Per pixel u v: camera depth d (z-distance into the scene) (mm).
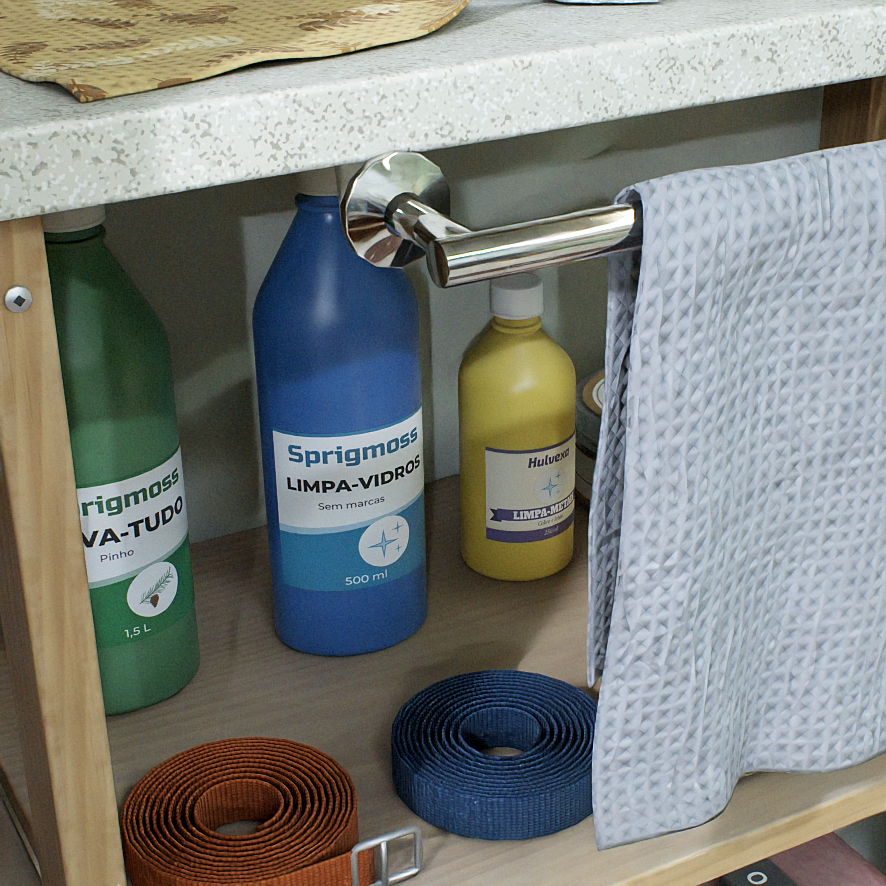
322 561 817
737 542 533
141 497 761
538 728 746
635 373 487
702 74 537
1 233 459
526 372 859
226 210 896
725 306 492
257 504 974
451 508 985
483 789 708
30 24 554
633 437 497
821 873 1092
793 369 518
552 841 712
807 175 499
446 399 1009
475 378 867
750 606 550
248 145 473
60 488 496
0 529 515
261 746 740
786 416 525
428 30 526
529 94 510
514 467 875
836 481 544
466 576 914
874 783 744
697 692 543
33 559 501
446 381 1004
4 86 482
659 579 519
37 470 490
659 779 557
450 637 859
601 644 566
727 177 488
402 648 850
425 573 858
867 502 553
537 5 572
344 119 484
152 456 760
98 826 548
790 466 533
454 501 993
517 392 858
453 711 759
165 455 768
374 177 491
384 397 790
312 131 480
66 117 449
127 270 882
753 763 589
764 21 543
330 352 771
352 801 713
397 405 797
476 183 963
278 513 816
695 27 535
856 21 559
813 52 555
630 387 489
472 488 894
